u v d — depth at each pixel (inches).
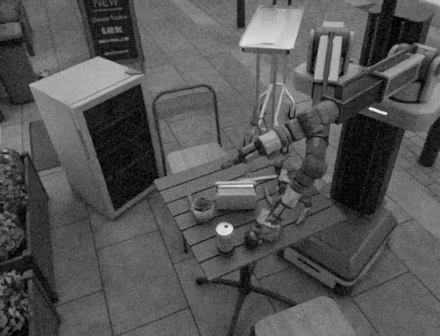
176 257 89.82
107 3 146.88
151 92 152.65
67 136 88.00
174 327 76.56
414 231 93.13
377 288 81.57
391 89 48.58
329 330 56.36
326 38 59.46
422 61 51.96
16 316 61.04
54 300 81.26
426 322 75.40
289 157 117.25
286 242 55.99
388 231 83.18
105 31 150.85
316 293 81.20
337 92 42.60
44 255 82.45
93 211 102.52
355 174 78.85
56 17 229.61
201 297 81.50
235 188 59.36
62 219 100.68
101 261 89.74
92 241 94.52
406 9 61.10
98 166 88.63
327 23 61.56
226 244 52.63
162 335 75.38
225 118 135.73
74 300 82.09
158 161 104.22
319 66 56.02
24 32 178.30
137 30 152.46
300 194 49.57
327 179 108.85
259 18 108.74
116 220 99.67
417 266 85.42
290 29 101.24
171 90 83.68
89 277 86.44
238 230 58.10
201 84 85.36
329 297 60.92
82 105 79.04
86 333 76.29
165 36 198.97
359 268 76.09
